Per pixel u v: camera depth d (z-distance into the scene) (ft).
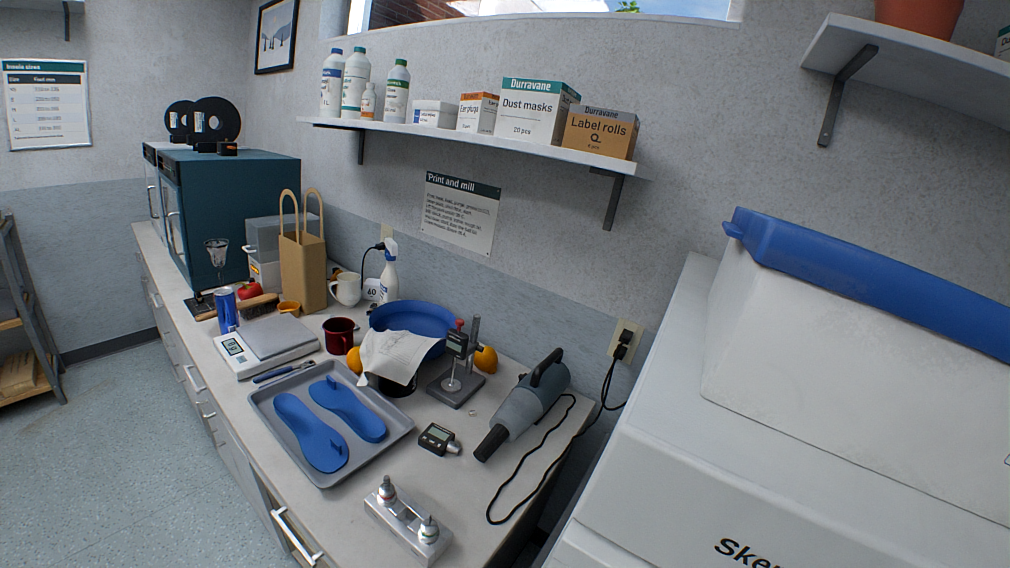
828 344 0.483
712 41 1.901
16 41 2.510
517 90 2.174
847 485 0.431
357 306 3.823
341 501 1.729
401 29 3.304
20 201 3.258
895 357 0.419
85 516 2.625
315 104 4.466
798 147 1.790
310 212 5.129
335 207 4.684
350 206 4.469
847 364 0.469
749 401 0.581
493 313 3.507
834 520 0.370
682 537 0.512
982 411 0.333
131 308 5.263
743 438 0.534
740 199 2.075
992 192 1.148
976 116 1.096
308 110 4.599
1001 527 0.302
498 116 2.296
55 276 3.976
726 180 2.097
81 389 4.143
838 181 1.698
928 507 0.371
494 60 2.821
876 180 1.562
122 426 3.904
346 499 1.748
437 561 1.534
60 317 4.166
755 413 0.578
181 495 3.394
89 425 3.672
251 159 3.386
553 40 2.495
